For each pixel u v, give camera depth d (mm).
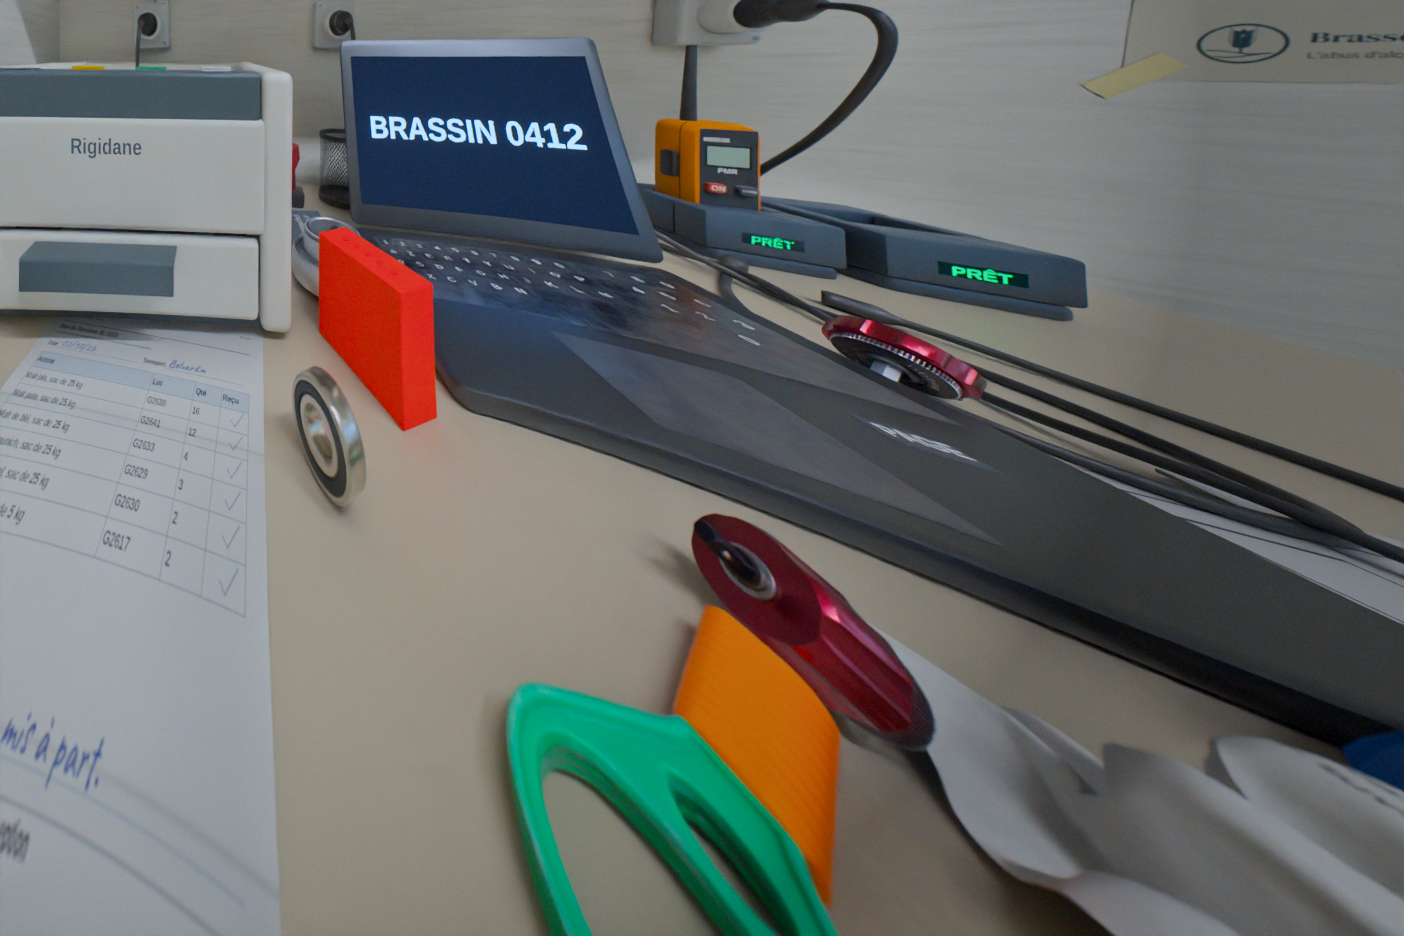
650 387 294
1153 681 238
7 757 154
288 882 138
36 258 301
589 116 487
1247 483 345
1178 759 218
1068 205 619
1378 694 243
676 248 533
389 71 532
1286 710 236
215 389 274
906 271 501
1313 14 602
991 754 192
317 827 144
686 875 151
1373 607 292
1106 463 327
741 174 533
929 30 621
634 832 157
